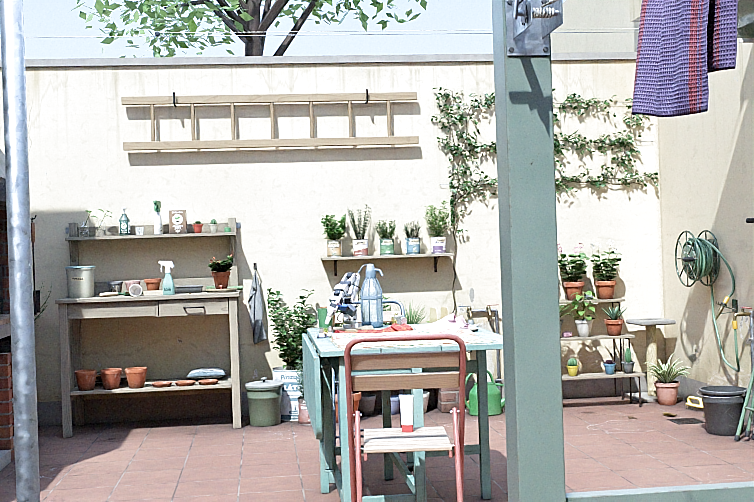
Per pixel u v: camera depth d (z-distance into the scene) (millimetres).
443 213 6854
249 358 6854
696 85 1250
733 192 6074
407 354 3298
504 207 2094
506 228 2083
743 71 5899
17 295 1826
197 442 5934
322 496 4549
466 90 7028
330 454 4278
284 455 5478
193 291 6573
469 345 3824
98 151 6741
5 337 5941
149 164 6779
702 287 6545
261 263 6864
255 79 6861
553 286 2063
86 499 4639
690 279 6379
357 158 6940
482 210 7040
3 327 5399
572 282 6942
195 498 4591
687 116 6685
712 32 1258
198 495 4644
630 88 7163
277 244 6877
